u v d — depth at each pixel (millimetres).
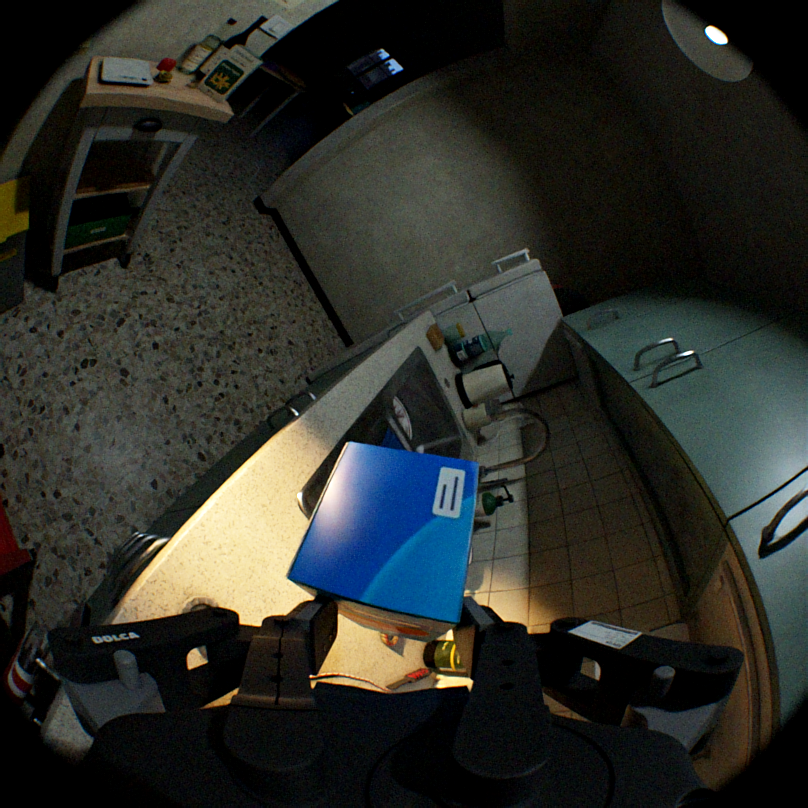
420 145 1309
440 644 461
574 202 1249
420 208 1543
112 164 335
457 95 1045
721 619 137
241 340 1330
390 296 1899
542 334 1178
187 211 1081
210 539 245
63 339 492
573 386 1210
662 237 1127
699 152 493
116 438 670
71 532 408
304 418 435
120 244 715
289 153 2226
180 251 1042
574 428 968
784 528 93
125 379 744
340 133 1251
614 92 669
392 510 108
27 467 307
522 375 1299
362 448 133
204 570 223
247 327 1384
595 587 463
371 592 83
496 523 804
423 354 979
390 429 655
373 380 651
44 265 355
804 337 159
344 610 115
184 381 994
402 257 1741
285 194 1611
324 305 2046
